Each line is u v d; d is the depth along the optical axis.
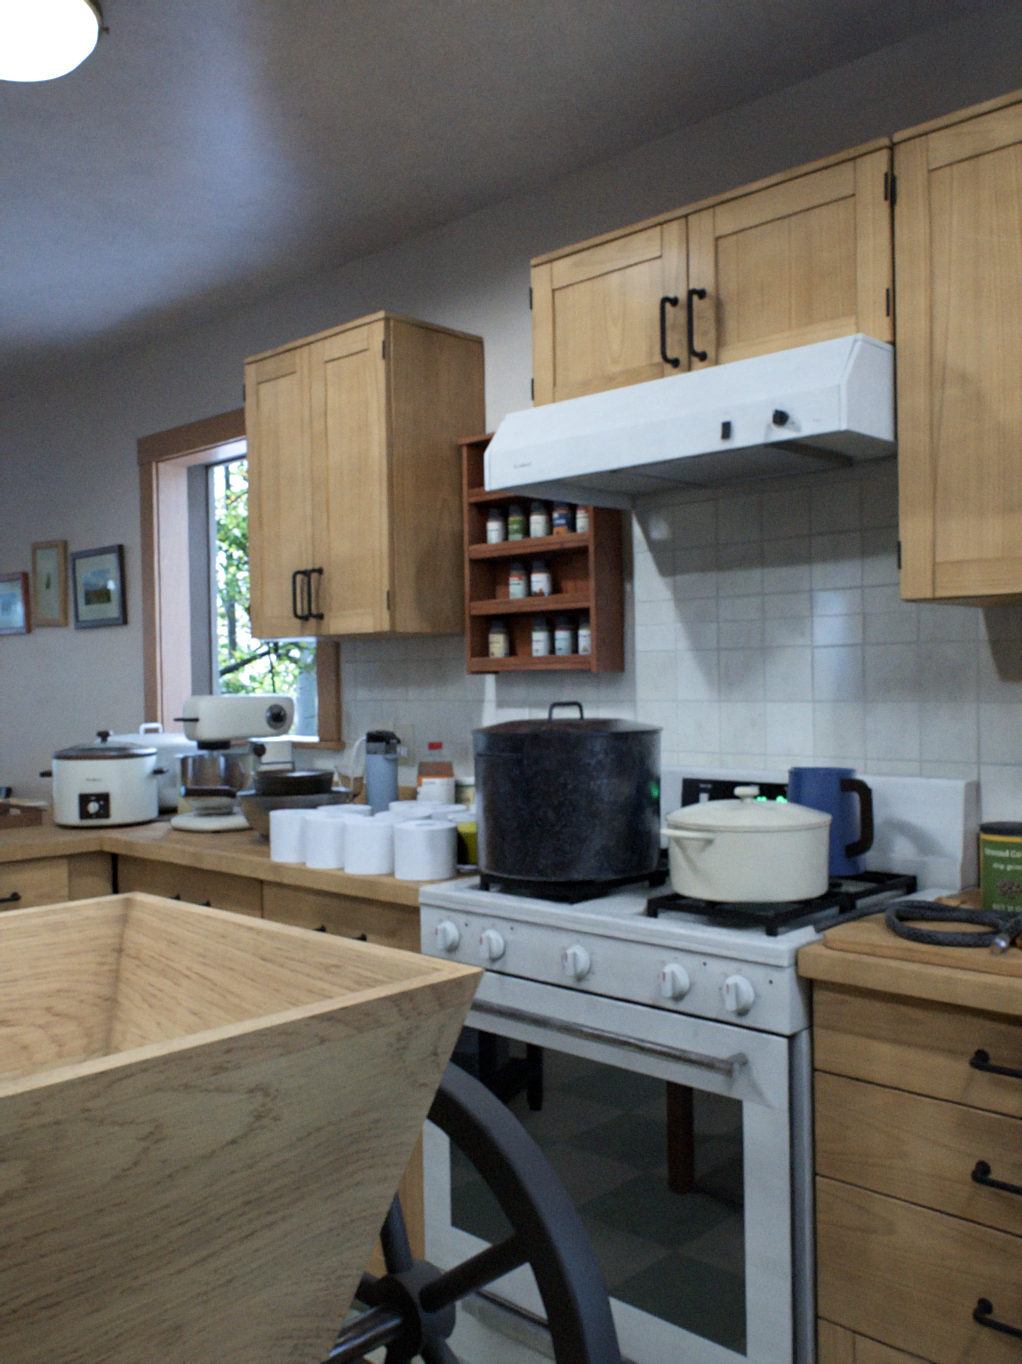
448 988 0.572
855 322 1.920
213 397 3.791
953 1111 1.545
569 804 2.022
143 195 2.825
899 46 2.195
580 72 2.285
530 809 2.038
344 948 0.643
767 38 2.175
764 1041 1.677
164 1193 0.481
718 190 2.472
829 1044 1.667
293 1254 0.544
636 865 2.066
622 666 2.652
